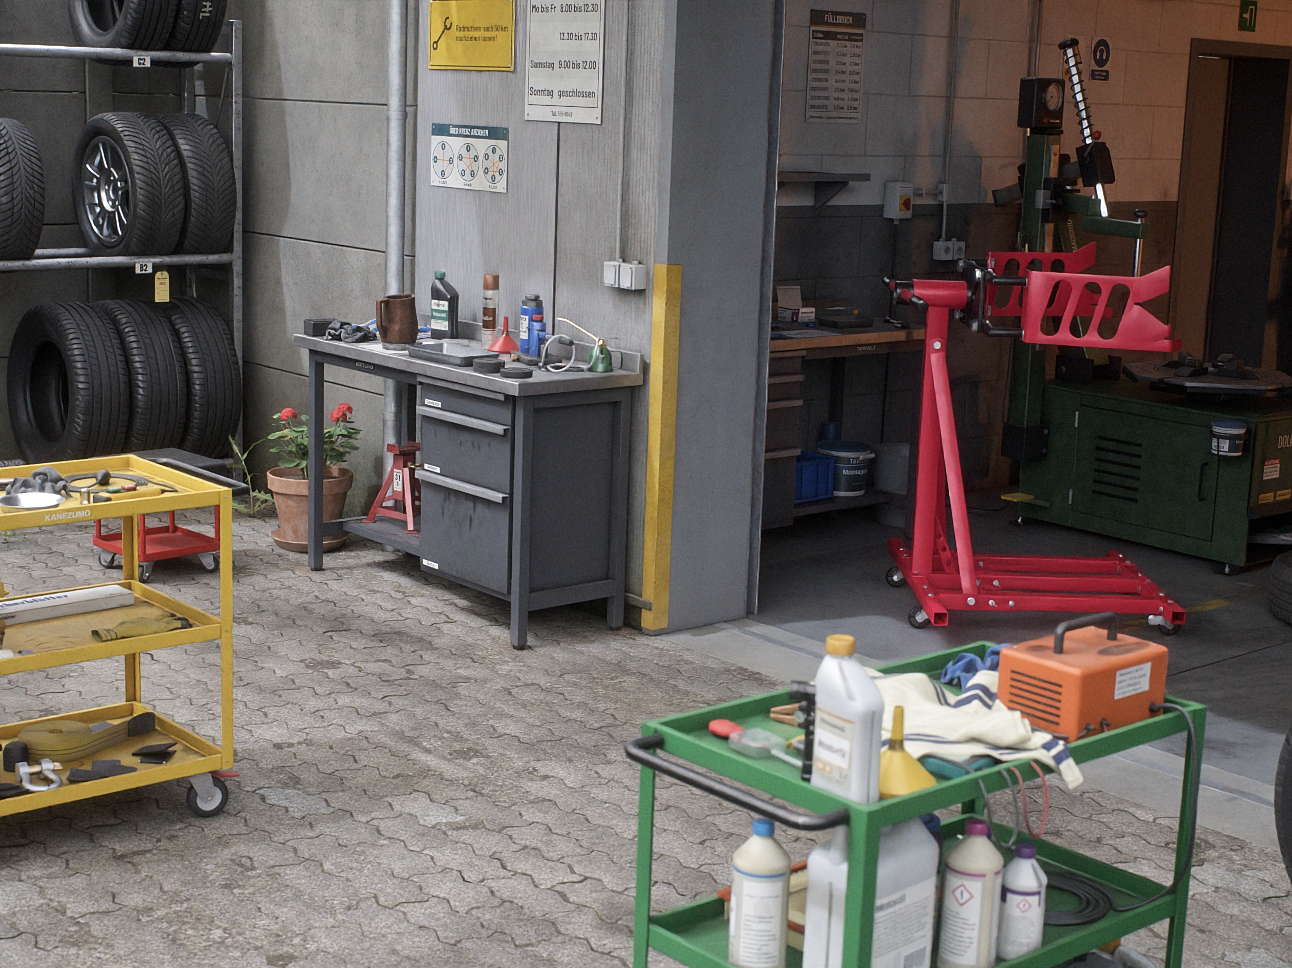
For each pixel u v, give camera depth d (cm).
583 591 629.3
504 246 678.1
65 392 819.1
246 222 814.7
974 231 862.8
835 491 785.8
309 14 762.6
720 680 591.8
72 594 477.8
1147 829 481.6
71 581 678.5
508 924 414.2
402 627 636.6
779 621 660.6
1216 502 756.7
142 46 761.1
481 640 625.4
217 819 466.4
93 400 758.0
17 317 815.1
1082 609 654.2
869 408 837.3
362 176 745.7
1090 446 798.5
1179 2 933.3
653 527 630.7
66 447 764.1
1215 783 516.3
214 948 397.3
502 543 615.7
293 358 797.0
